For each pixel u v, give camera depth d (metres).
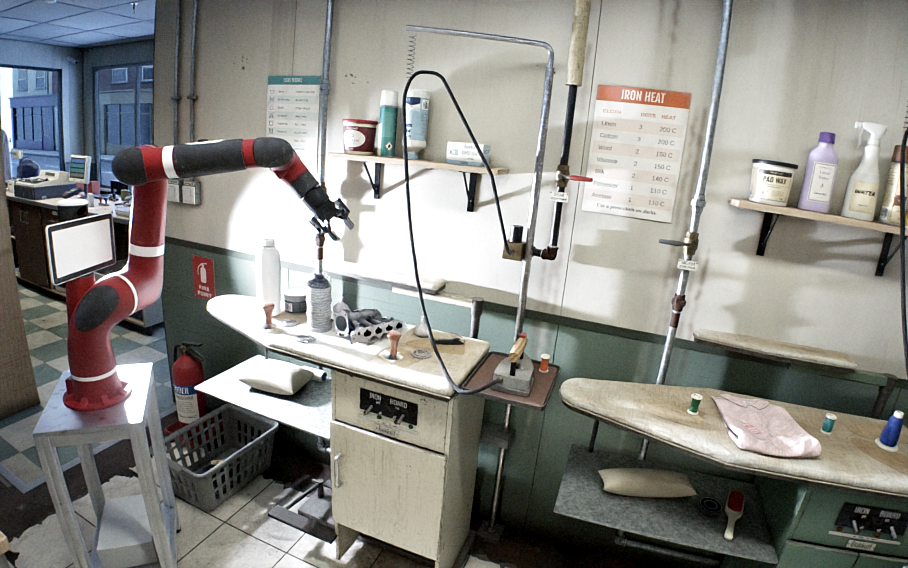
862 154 1.277
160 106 2.150
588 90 1.513
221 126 2.041
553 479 1.866
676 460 1.680
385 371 1.381
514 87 1.589
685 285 1.488
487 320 1.810
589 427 1.766
